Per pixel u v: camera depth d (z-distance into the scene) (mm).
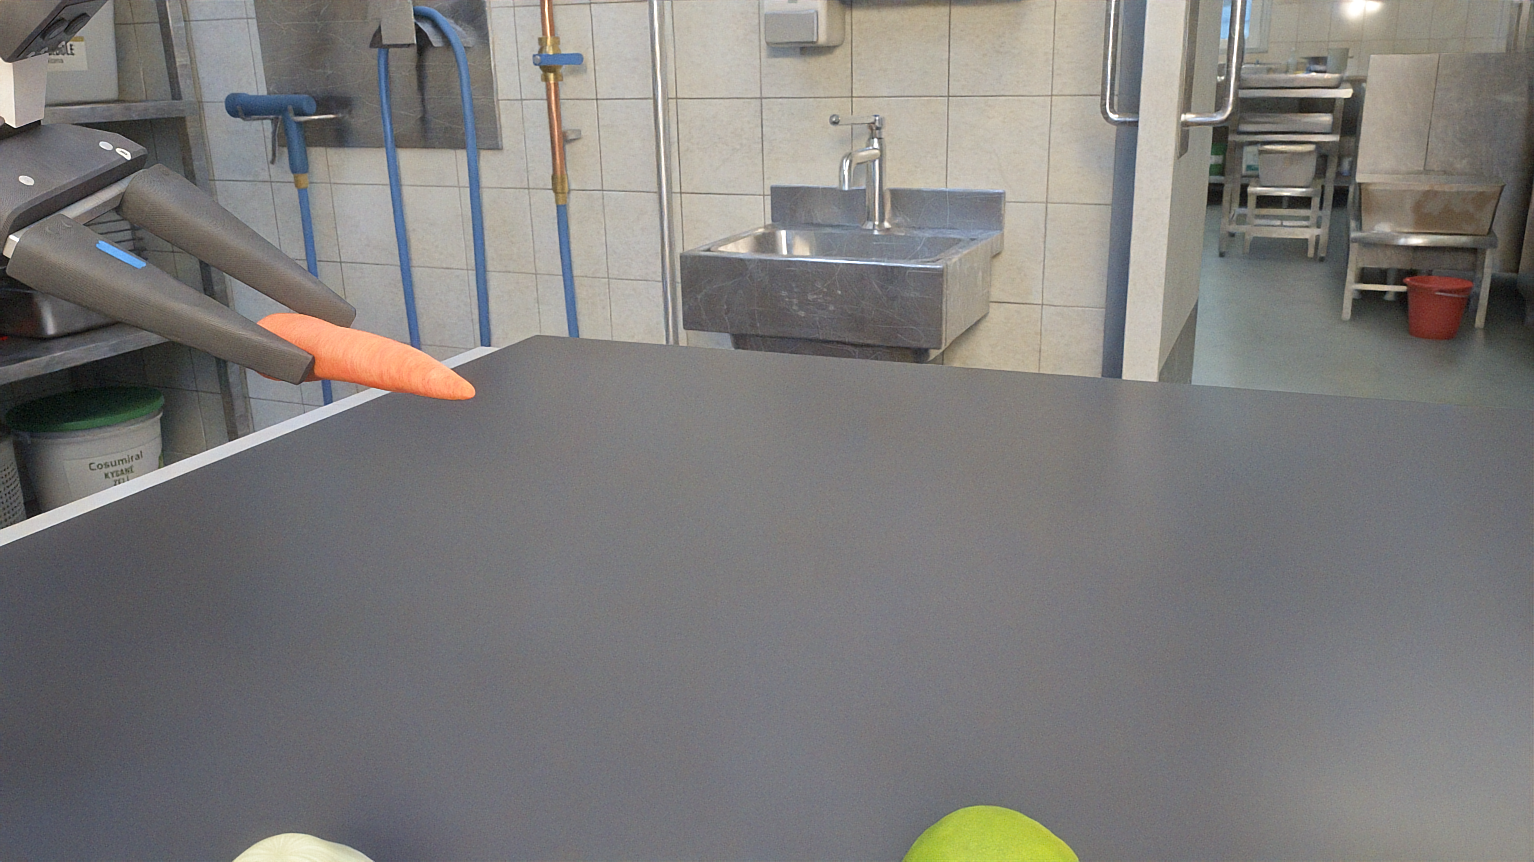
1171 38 1278
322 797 454
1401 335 4718
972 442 841
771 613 594
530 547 680
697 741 485
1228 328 4901
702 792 452
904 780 456
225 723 507
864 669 538
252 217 2425
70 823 443
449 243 2243
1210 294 5560
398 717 508
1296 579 616
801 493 753
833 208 1901
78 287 495
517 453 842
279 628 591
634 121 2015
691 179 2003
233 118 2372
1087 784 451
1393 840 415
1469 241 4728
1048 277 1807
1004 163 1786
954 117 1797
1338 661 535
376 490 776
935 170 1831
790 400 952
